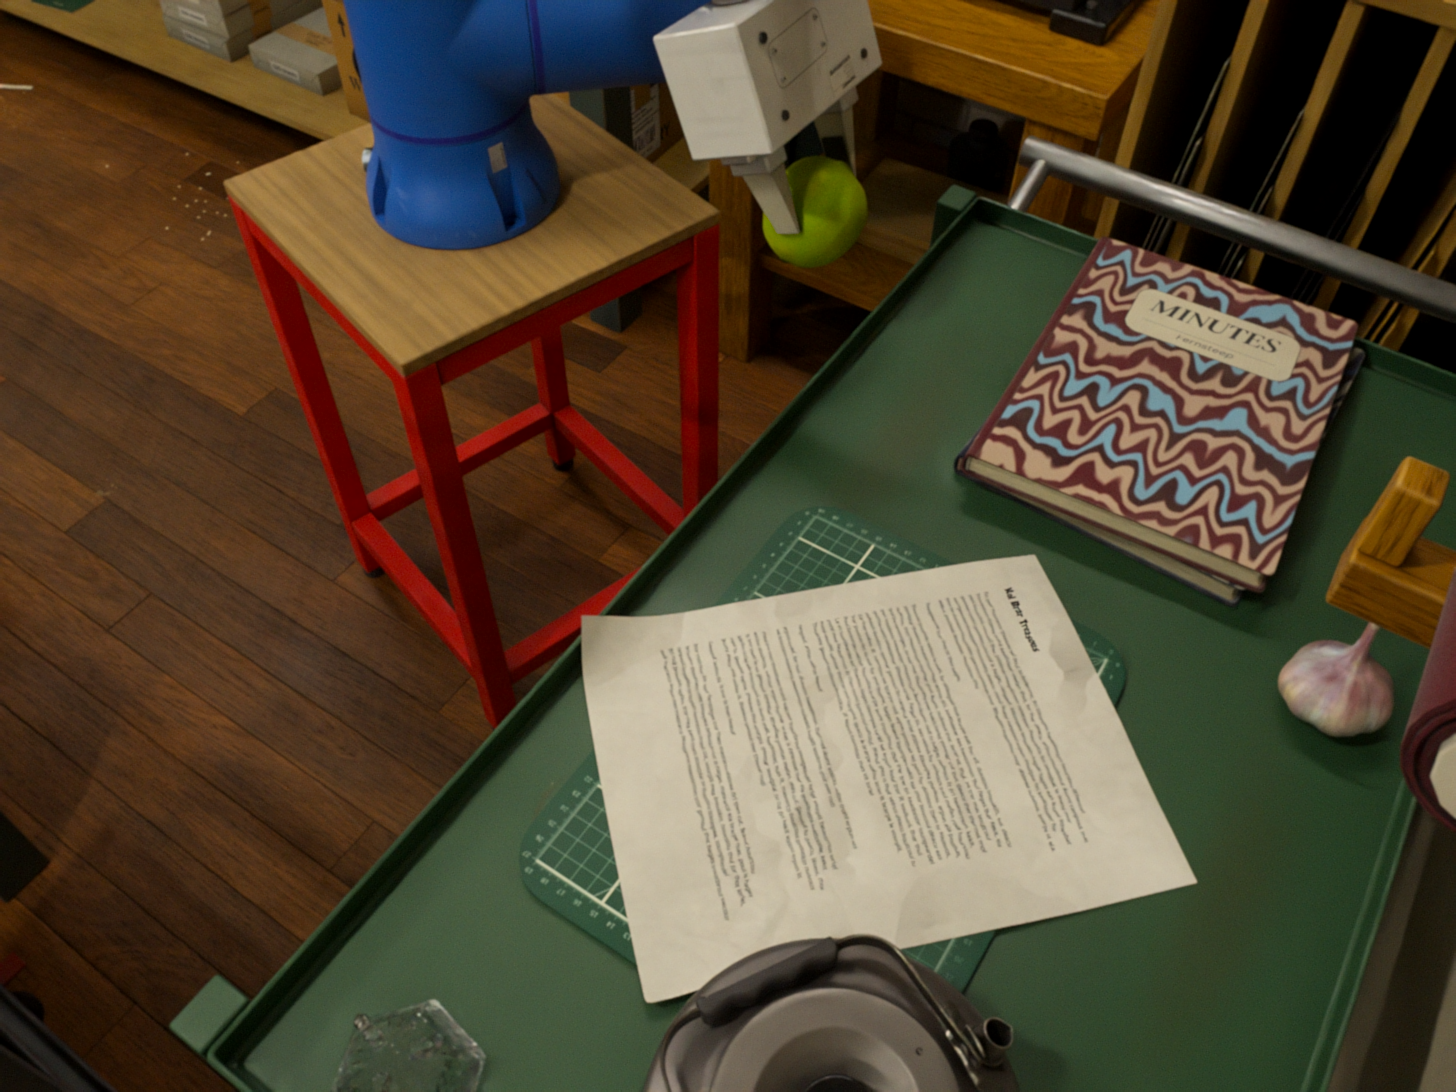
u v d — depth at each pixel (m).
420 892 0.573
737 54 0.644
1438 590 0.347
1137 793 0.611
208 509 1.846
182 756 1.565
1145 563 0.709
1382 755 0.628
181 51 2.463
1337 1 1.659
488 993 0.542
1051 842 0.591
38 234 2.309
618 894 0.571
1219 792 0.613
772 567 0.702
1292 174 1.280
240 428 1.962
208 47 2.441
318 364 1.452
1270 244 0.872
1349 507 0.743
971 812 0.600
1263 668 0.663
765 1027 0.478
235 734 1.588
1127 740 0.629
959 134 2.039
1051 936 0.563
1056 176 0.938
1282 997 0.544
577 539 1.816
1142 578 0.704
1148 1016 0.538
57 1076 0.837
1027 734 0.630
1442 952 0.692
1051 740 0.628
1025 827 0.595
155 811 1.512
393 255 1.175
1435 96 1.666
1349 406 0.803
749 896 0.571
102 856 1.470
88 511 1.840
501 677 1.490
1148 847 0.592
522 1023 0.534
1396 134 1.190
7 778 1.538
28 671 1.647
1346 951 0.558
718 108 0.675
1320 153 1.493
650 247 1.194
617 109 1.812
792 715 0.636
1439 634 0.300
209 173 2.446
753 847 0.587
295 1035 0.528
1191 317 0.805
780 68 0.670
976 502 0.742
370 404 2.002
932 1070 0.467
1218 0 1.424
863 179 2.054
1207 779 0.618
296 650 1.678
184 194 2.398
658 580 0.699
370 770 1.557
